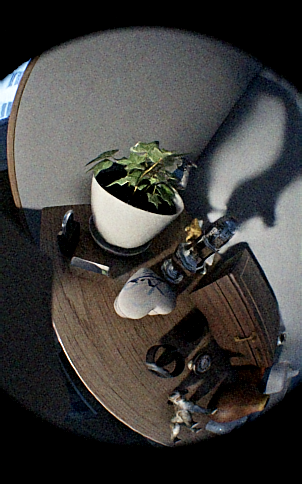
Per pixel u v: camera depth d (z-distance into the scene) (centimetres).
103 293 16.6
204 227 44.2
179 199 20.4
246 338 11.3
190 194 46.8
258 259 28.4
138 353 12.4
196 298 20.7
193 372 11.5
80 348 9.9
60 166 21.0
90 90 9.6
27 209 23.1
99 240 21.6
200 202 43.8
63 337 9.8
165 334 15.8
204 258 18.1
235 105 18.5
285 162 14.9
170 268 23.9
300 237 15.7
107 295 16.6
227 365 13.0
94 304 14.9
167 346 13.4
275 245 23.3
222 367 12.6
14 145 9.6
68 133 15.8
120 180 12.8
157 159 10.8
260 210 26.4
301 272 14.9
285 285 19.5
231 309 15.0
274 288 22.8
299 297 13.8
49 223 18.9
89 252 19.7
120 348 12.1
